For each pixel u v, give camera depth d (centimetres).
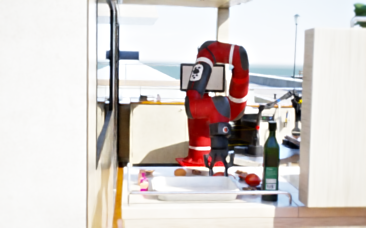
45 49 147.7
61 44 148.1
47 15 146.8
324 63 164.8
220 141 206.0
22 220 152.1
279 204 176.2
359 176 168.8
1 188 150.4
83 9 147.8
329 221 176.5
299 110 435.1
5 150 149.4
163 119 630.9
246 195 186.9
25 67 147.6
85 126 151.4
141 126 628.6
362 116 167.5
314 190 167.4
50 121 150.0
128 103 666.6
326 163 167.2
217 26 674.7
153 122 629.8
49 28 147.2
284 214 174.2
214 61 237.9
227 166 204.9
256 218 173.3
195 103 213.8
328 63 164.9
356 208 177.0
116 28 513.3
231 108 265.5
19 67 147.4
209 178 197.8
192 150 279.5
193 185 196.5
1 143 149.0
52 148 150.9
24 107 148.7
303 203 171.3
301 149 174.0
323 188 167.7
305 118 170.4
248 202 177.7
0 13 145.2
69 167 152.1
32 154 150.4
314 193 167.4
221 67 276.5
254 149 432.3
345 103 166.5
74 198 153.2
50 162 151.3
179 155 638.0
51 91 149.1
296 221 175.1
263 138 693.4
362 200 169.6
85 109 150.8
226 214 171.8
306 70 170.0
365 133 168.1
